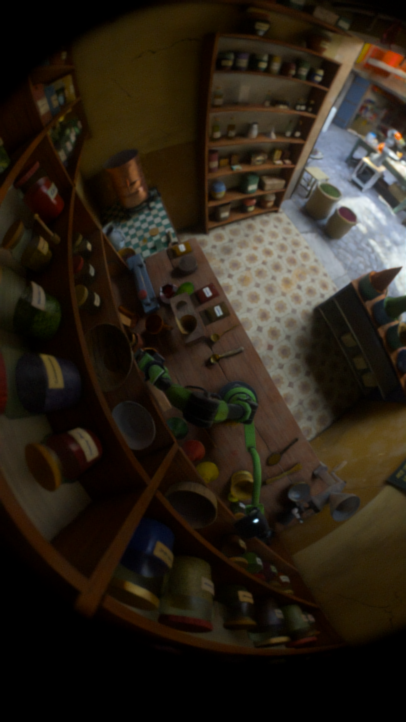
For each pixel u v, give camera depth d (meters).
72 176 0.341
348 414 1.725
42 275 0.267
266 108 0.826
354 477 0.891
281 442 0.851
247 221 2.136
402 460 0.764
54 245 0.287
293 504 0.732
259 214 2.197
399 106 2.794
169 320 0.898
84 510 0.144
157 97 0.531
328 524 0.625
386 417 1.277
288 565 0.371
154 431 0.424
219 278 1.896
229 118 0.926
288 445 0.852
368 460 0.964
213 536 0.389
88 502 0.172
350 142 3.752
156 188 1.244
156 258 0.959
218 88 0.586
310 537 0.583
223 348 0.915
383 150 1.981
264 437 0.844
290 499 0.729
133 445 0.407
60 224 0.301
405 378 1.257
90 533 0.085
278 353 1.823
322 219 2.388
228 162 1.372
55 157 0.203
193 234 1.969
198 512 0.412
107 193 1.015
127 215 1.094
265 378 0.916
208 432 0.806
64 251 0.291
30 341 0.231
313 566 0.381
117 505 0.168
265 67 0.477
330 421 1.748
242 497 0.659
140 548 0.120
